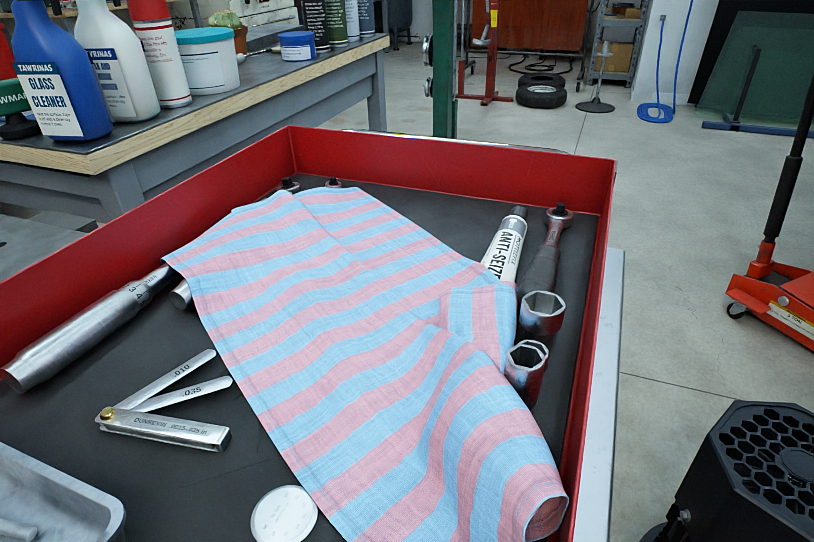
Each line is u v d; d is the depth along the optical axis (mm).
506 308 389
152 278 442
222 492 289
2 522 261
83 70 720
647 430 1302
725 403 1367
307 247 507
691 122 3450
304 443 315
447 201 606
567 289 448
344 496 283
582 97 4060
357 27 1472
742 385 1420
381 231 544
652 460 1226
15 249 594
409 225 554
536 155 559
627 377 1462
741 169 2735
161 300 452
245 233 499
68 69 700
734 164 2797
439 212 582
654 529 819
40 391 360
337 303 432
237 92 999
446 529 262
